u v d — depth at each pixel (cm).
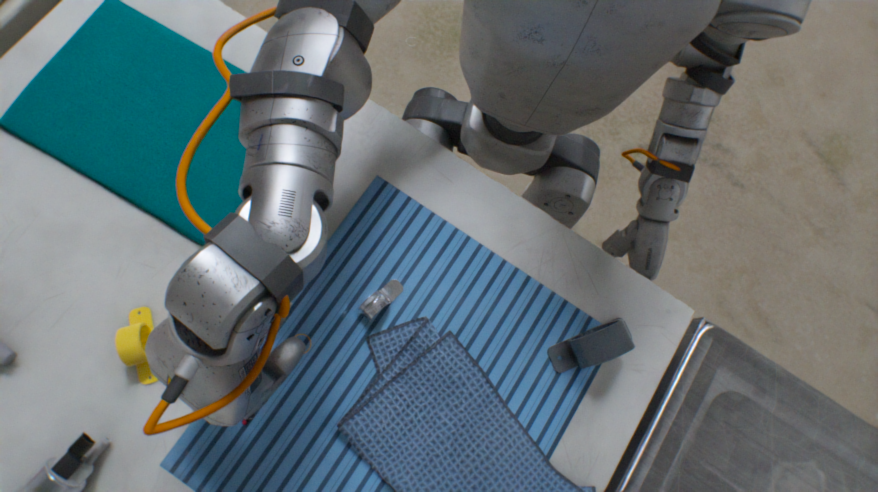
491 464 47.4
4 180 52.9
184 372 31.3
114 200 53.3
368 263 53.9
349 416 49.0
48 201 52.7
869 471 53.4
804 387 54.5
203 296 28.9
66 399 48.4
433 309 53.3
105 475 47.1
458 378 50.4
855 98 171.9
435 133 79.3
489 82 57.6
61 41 57.1
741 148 163.7
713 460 52.7
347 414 49.8
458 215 56.0
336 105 35.7
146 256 52.2
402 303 53.2
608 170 157.9
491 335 53.1
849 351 150.3
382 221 55.1
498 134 73.1
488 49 51.8
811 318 151.8
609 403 52.5
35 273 50.9
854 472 53.6
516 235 56.0
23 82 55.6
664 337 54.6
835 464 53.6
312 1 37.2
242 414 37.4
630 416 52.4
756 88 169.6
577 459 50.9
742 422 53.8
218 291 29.0
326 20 36.0
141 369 49.2
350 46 37.0
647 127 162.7
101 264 51.6
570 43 45.9
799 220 159.2
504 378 52.2
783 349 148.7
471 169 57.5
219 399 33.5
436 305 53.4
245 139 35.3
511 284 54.6
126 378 49.3
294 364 45.2
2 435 47.2
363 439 48.7
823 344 150.1
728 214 157.7
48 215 52.4
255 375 34.7
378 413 49.5
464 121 75.2
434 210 55.9
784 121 167.4
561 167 79.6
